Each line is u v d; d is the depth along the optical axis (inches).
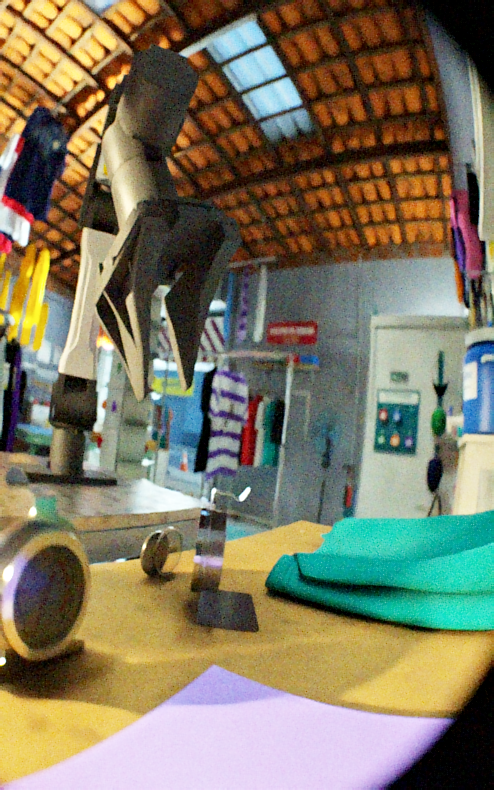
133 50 103.58
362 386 159.80
